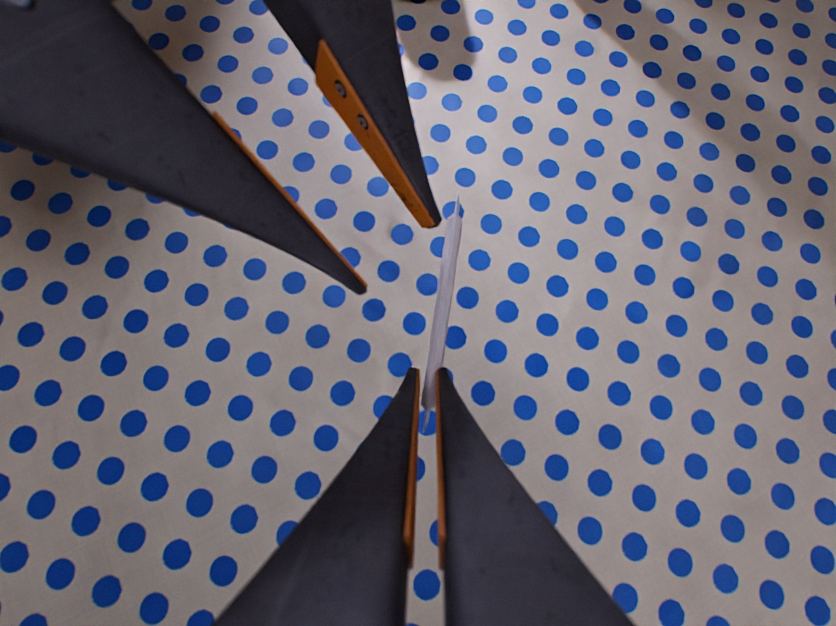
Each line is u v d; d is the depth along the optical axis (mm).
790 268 254
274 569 54
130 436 214
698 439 227
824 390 237
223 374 223
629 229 255
